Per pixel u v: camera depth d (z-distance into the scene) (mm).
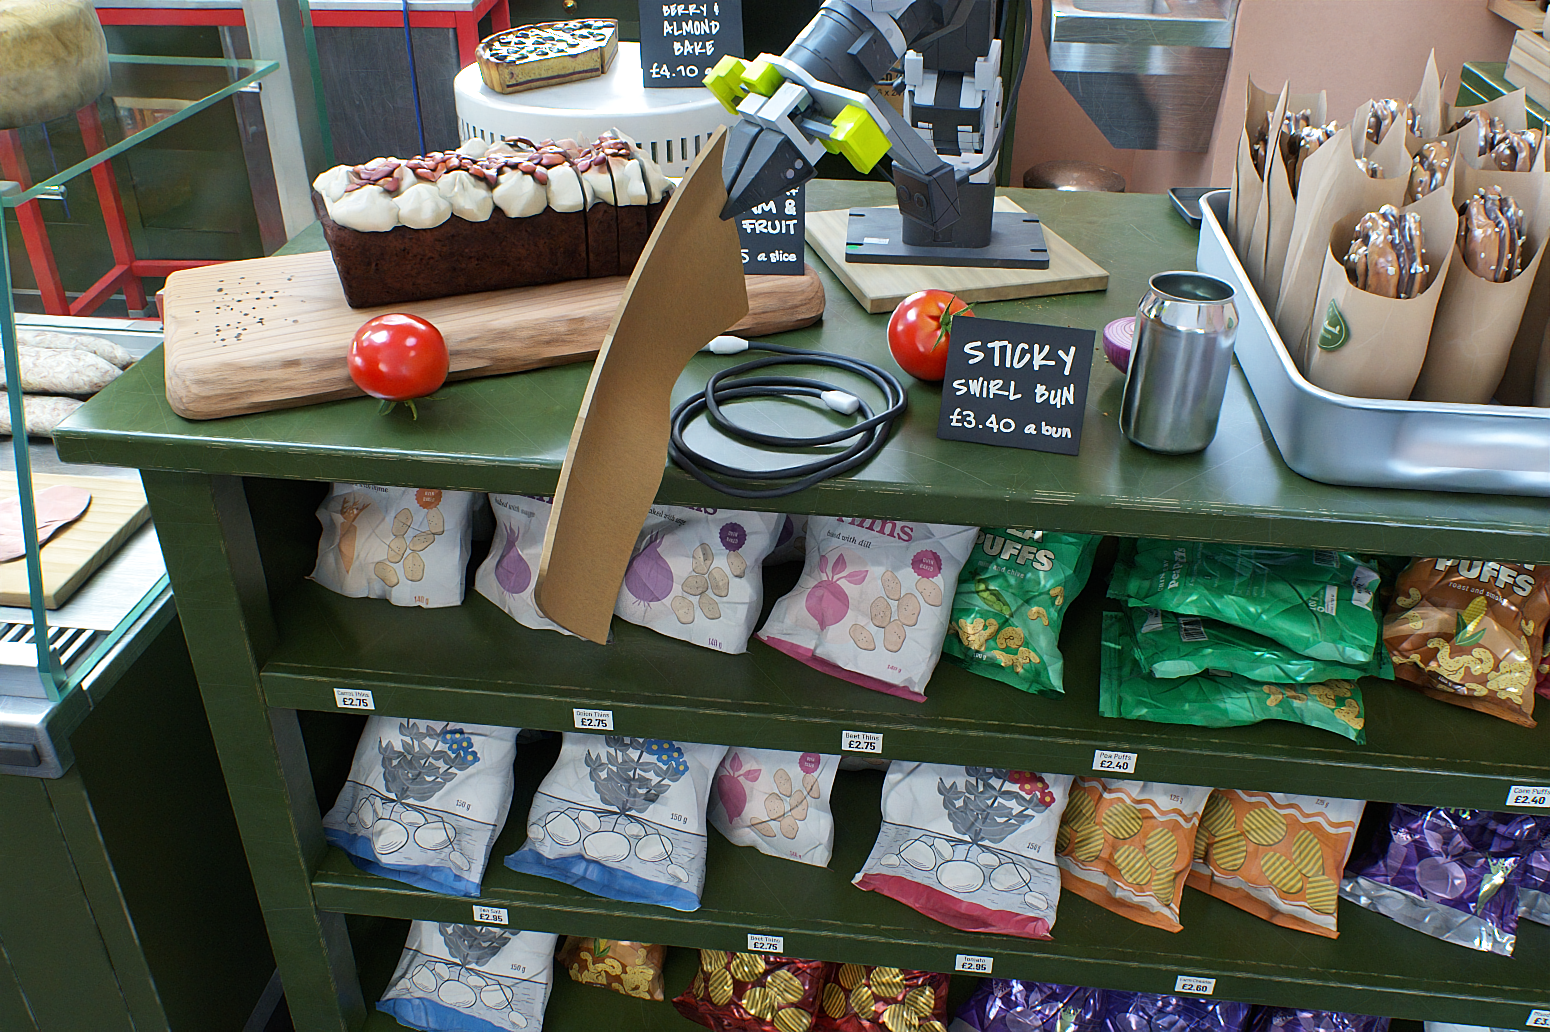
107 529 1251
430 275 1016
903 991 1303
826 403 962
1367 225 849
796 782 1212
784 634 1106
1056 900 1153
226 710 1097
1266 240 1043
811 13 3373
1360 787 1004
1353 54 2366
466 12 2519
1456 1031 1255
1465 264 885
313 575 1190
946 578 1054
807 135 806
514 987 1316
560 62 1272
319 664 1084
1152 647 996
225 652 1064
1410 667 1072
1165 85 2467
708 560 1089
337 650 1100
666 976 1402
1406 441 860
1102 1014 1297
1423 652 1059
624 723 1055
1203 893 1199
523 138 1076
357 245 983
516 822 1266
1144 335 877
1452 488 866
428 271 1014
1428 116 1085
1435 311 901
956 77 1113
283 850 1178
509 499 1121
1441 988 1111
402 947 1431
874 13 797
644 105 1217
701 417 954
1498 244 869
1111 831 1180
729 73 858
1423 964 1133
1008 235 1217
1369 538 853
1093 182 3193
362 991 1381
